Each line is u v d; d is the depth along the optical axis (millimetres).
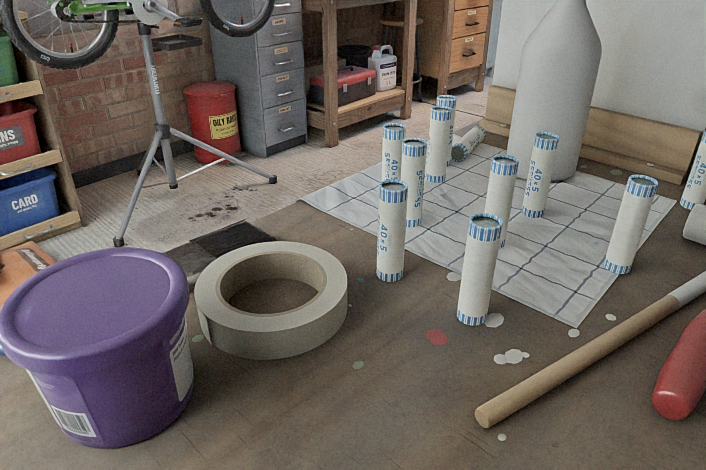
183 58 2827
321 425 299
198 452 282
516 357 346
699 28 534
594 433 293
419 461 278
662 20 556
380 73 3362
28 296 277
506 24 682
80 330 253
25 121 1999
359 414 306
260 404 312
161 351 271
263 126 2877
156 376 274
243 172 2804
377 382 328
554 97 529
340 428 297
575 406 310
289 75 2881
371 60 3351
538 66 519
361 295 406
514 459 279
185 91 2748
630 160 615
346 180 581
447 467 275
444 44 3620
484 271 349
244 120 2971
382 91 3439
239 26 2196
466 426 298
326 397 317
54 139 2098
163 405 287
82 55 1769
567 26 498
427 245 468
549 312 386
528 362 343
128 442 282
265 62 2728
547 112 538
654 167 597
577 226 498
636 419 301
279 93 2875
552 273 430
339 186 568
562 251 460
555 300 399
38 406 308
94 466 273
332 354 350
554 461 277
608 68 616
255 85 2772
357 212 522
